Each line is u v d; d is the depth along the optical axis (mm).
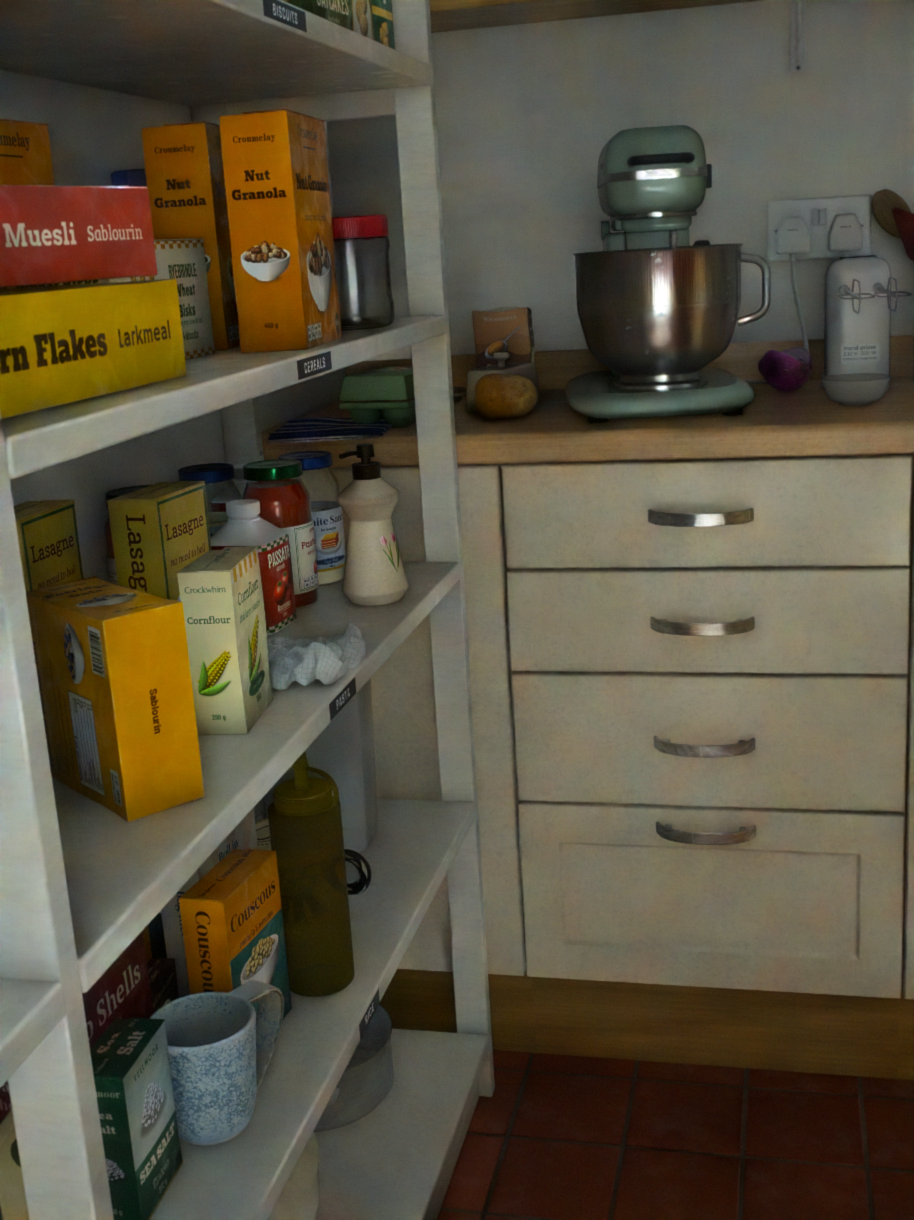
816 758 1779
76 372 870
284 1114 1189
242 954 1251
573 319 2180
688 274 1709
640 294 1719
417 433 1718
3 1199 891
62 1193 823
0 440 725
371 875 1512
